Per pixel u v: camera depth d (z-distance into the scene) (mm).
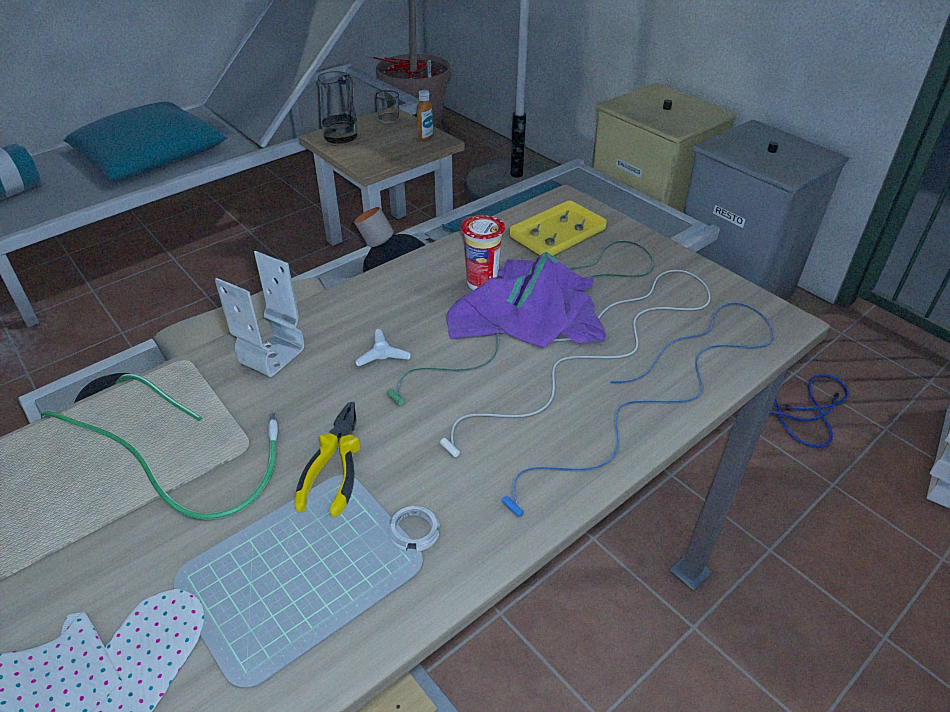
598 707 1392
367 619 740
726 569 1627
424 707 1181
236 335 987
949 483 1732
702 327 1105
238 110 2666
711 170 2112
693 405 978
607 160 2423
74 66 2535
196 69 2839
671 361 1045
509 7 2948
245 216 2786
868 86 1986
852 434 1942
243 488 866
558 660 1465
